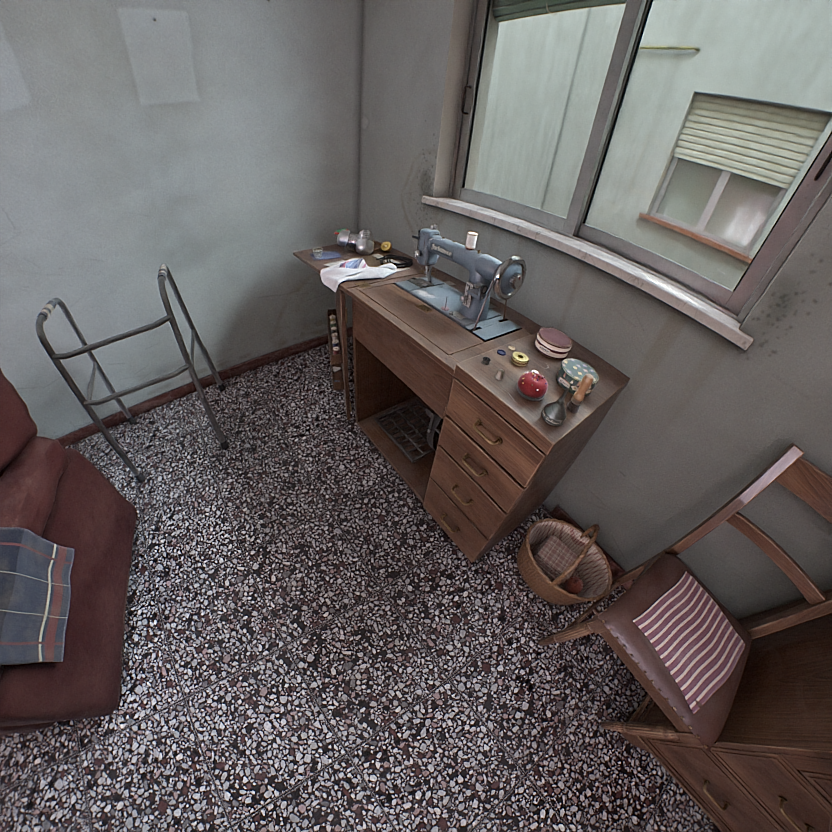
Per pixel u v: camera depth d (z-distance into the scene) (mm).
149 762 603
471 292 886
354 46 1044
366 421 1584
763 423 568
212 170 1119
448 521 1135
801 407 487
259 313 1745
